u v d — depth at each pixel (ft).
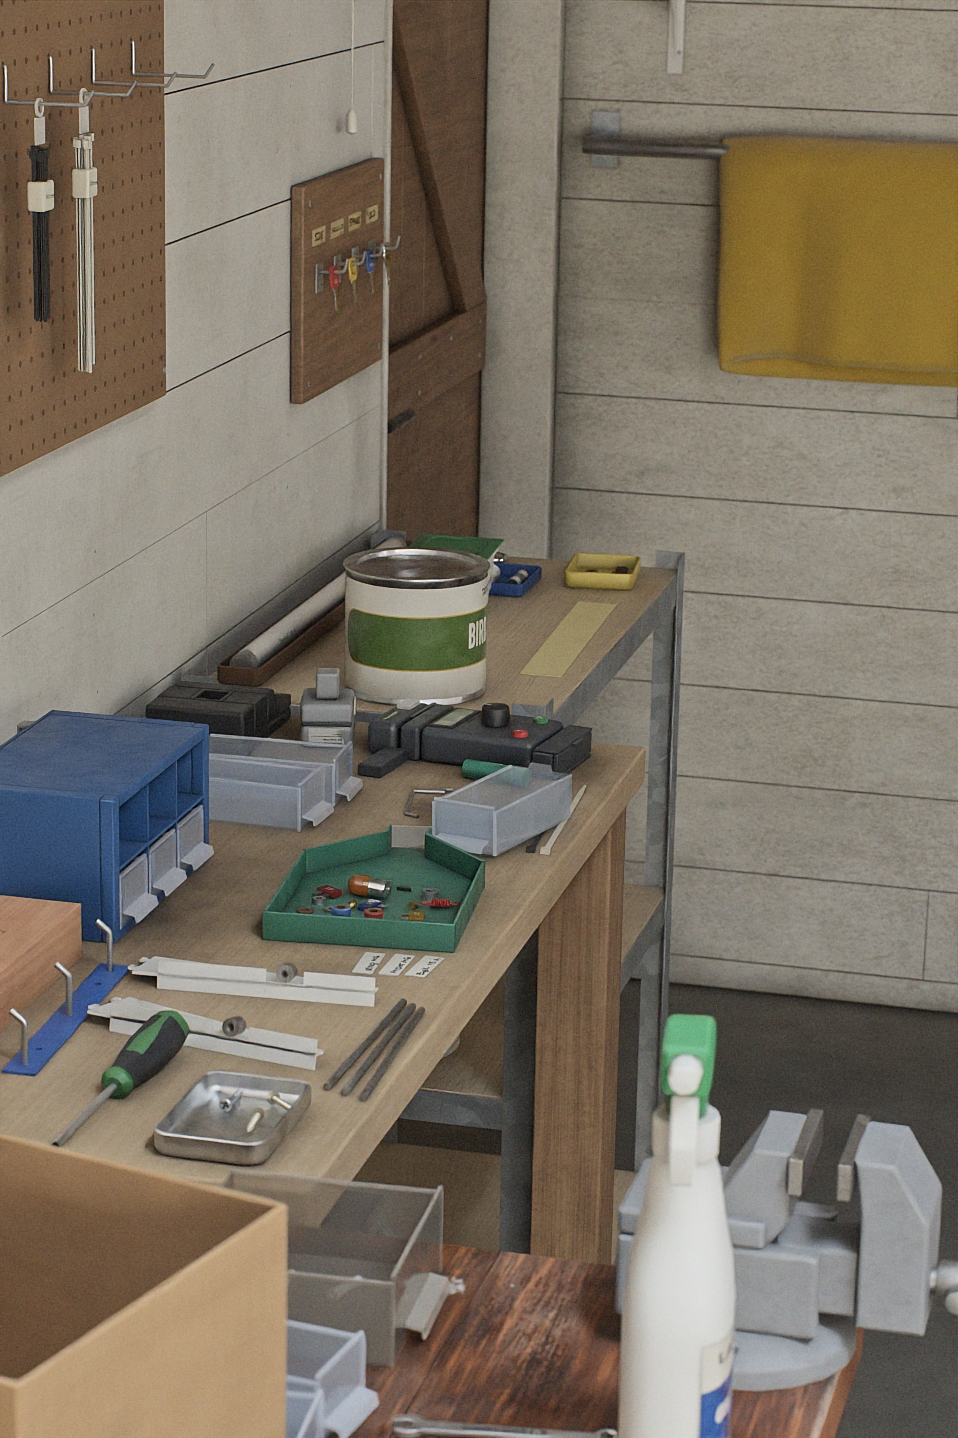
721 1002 16.644
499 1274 6.747
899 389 15.784
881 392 15.810
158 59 10.138
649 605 12.330
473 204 15.673
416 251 14.757
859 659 16.180
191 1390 5.058
